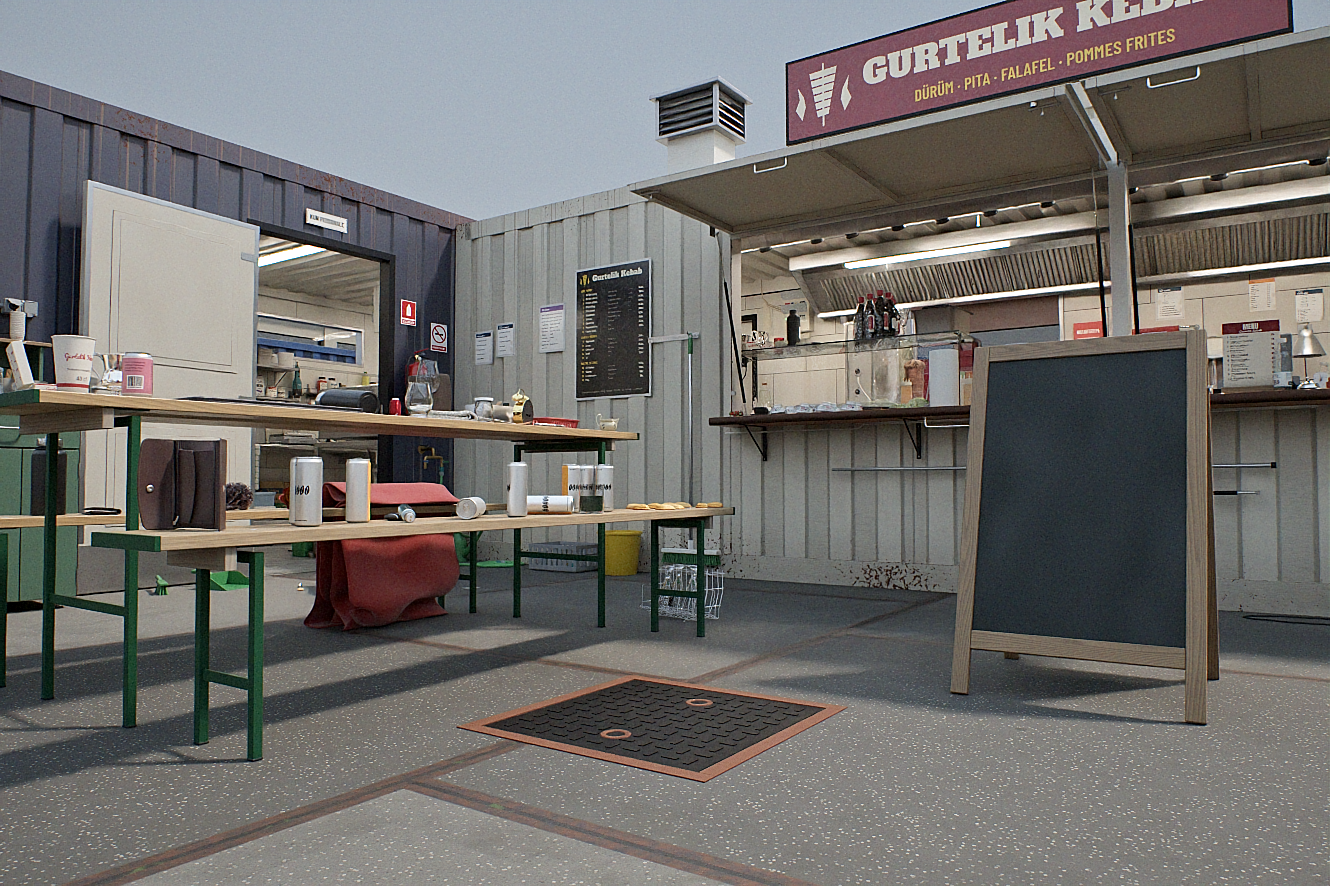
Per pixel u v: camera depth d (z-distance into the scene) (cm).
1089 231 612.4
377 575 349.8
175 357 487.8
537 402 621.7
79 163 460.5
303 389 898.2
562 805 158.0
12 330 421.9
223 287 513.7
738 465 532.2
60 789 164.2
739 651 301.5
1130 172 443.0
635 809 156.1
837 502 494.1
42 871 129.2
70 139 457.1
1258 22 386.6
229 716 217.0
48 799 158.9
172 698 234.5
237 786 167.0
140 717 215.3
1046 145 400.6
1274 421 381.7
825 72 503.6
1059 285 654.1
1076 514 236.9
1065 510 238.8
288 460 882.7
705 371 545.1
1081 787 166.0
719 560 533.5
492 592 461.8
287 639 323.5
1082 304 654.8
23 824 147.0
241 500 317.0
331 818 151.4
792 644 314.2
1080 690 243.1
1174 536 222.6
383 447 619.0
